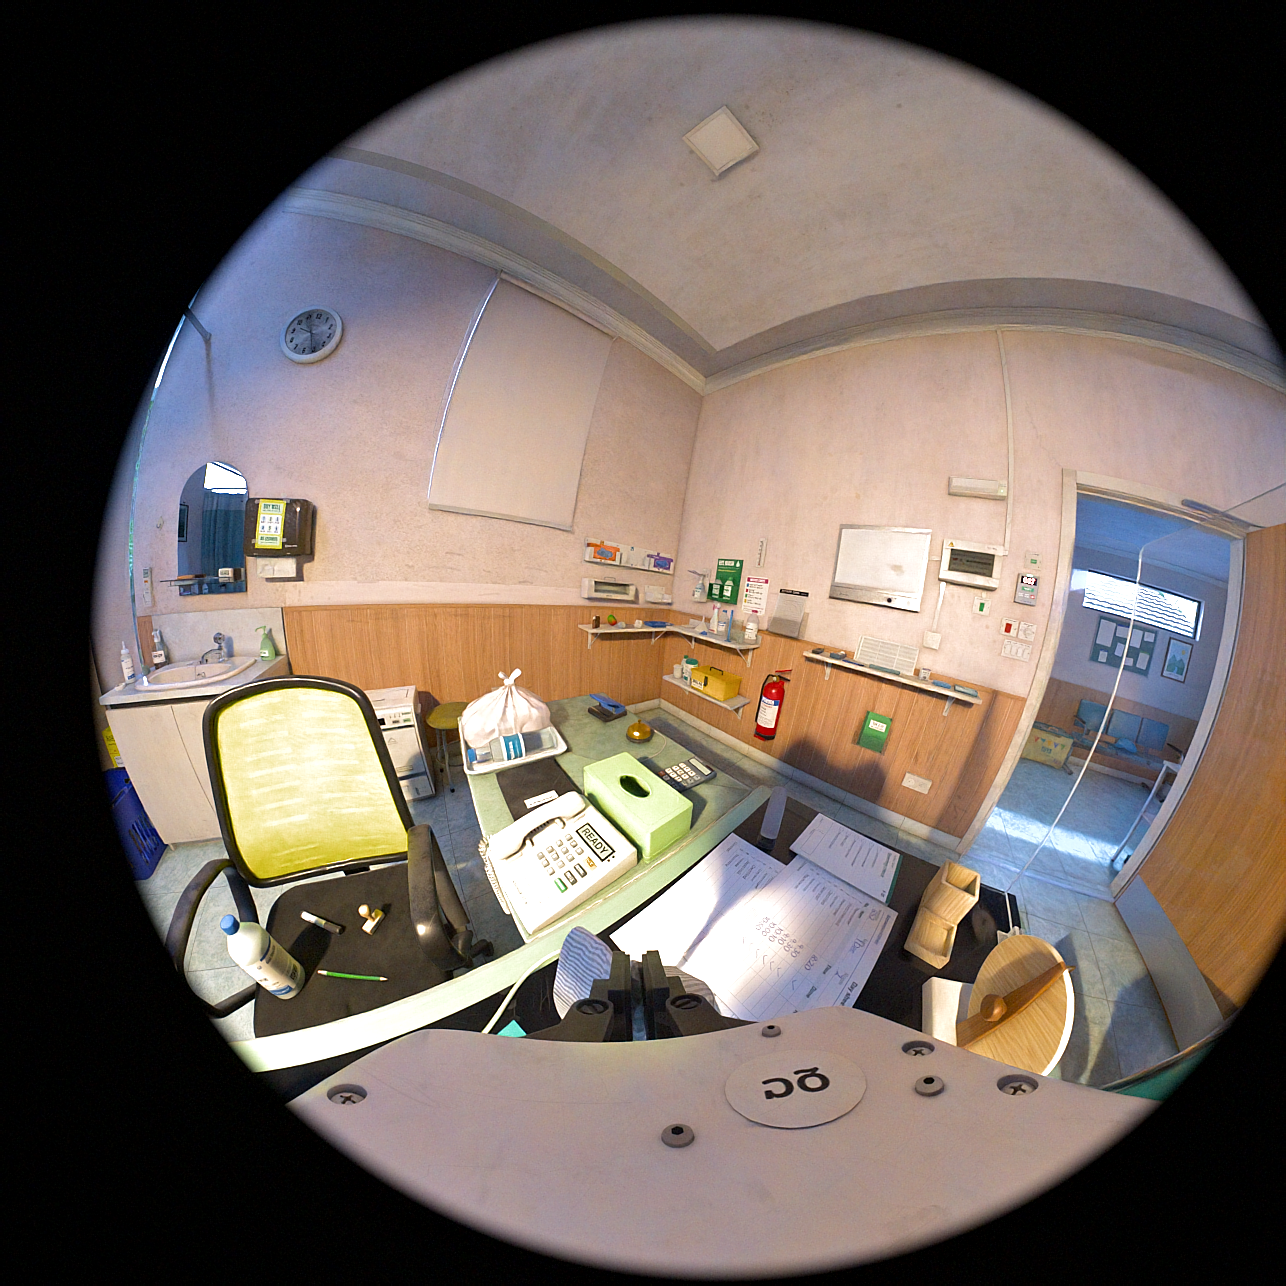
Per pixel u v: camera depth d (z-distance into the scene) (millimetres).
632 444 1843
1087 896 622
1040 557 910
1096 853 857
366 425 626
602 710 957
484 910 638
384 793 390
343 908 218
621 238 599
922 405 1149
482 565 1330
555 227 472
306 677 281
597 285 1012
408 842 353
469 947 315
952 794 1219
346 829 308
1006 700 1058
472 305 710
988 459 998
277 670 484
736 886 386
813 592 1719
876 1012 185
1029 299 496
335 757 325
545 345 1110
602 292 1075
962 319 820
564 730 804
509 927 619
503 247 574
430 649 1182
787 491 1766
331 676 760
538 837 387
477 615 1365
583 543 1799
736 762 2010
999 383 851
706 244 657
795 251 649
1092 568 1897
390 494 842
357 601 834
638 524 2101
